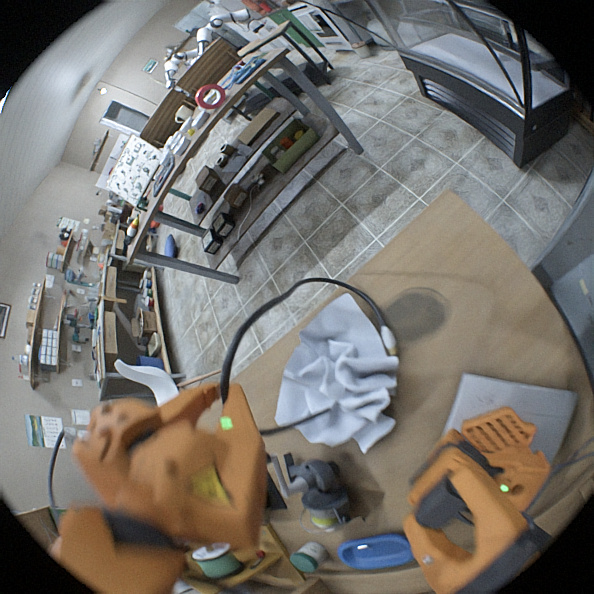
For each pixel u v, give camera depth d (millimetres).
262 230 1743
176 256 2676
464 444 119
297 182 1608
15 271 1355
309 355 296
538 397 130
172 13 1440
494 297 194
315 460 256
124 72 2170
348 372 239
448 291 228
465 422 172
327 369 268
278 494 310
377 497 223
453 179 945
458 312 218
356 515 230
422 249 253
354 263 1249
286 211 1623
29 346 1176
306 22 1154
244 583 278
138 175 1180
